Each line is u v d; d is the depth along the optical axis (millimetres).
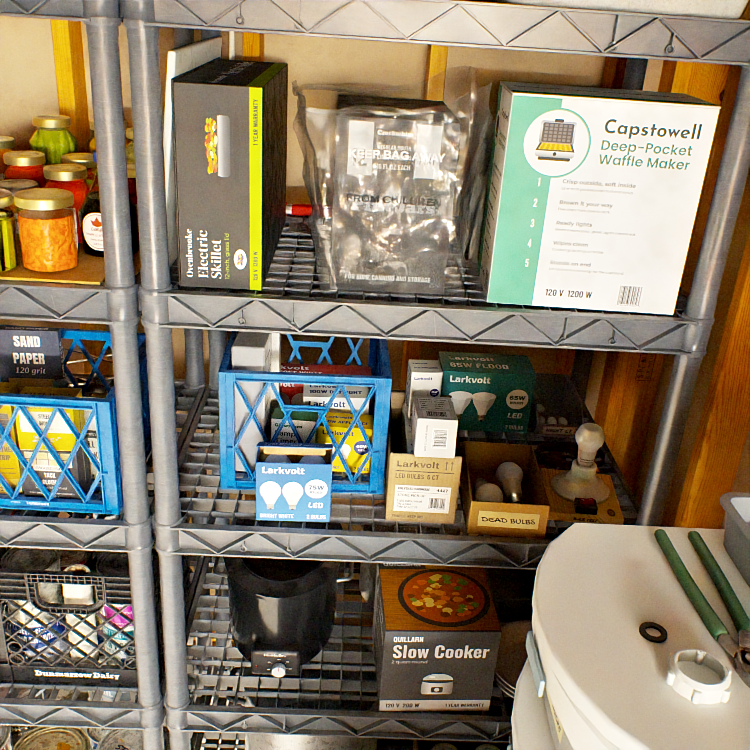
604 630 785
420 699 1674
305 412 1609
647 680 730
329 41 1882
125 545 1495
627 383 2211
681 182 1249
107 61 1147
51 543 1490
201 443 1741
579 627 787
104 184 1217
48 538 1489
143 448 1422
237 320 1317
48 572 1575
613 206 1266
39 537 1488
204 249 1289
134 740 1880
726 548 904
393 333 1330
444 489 1497
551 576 854
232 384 1496
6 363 1619
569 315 1307
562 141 1228
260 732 1680
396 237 1305
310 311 1312
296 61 1899
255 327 1318
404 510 1516
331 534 1479
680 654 750
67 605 1610
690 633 789
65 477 1483
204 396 1937
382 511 1572
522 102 1206
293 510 1498
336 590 1818
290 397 1765
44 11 1125
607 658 752
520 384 1820
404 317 1319
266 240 1351
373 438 1554
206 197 1255
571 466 1620
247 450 1603
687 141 1224
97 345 2103
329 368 1794
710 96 1905
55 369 1631
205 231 1278
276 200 1487
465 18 1135
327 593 1744
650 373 2200
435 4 1128
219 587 1994
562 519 1559
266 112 1256
